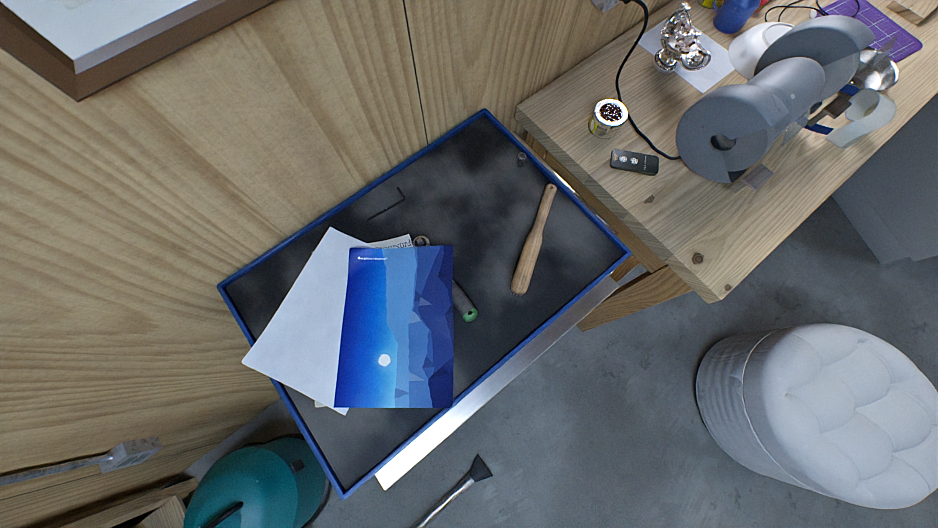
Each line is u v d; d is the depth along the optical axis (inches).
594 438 56.85
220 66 15.58
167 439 42.50
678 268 29.93
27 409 23.89
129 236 19.00
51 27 11.24
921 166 56.99
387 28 19.43
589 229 27.57
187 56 14.52
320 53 18.06
